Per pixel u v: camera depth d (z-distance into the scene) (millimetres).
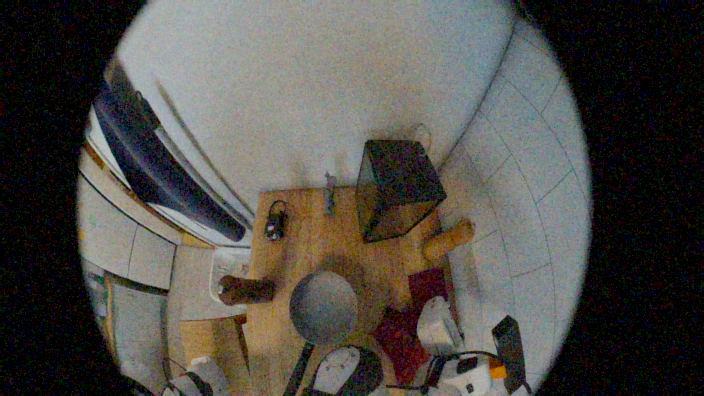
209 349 280
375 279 335
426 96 209
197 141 239
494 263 180
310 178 412
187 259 1121
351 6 101
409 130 282
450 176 338
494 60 93
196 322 315
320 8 103
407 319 267
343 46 152
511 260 135
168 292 889
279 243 372
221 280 174
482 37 74
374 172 233
